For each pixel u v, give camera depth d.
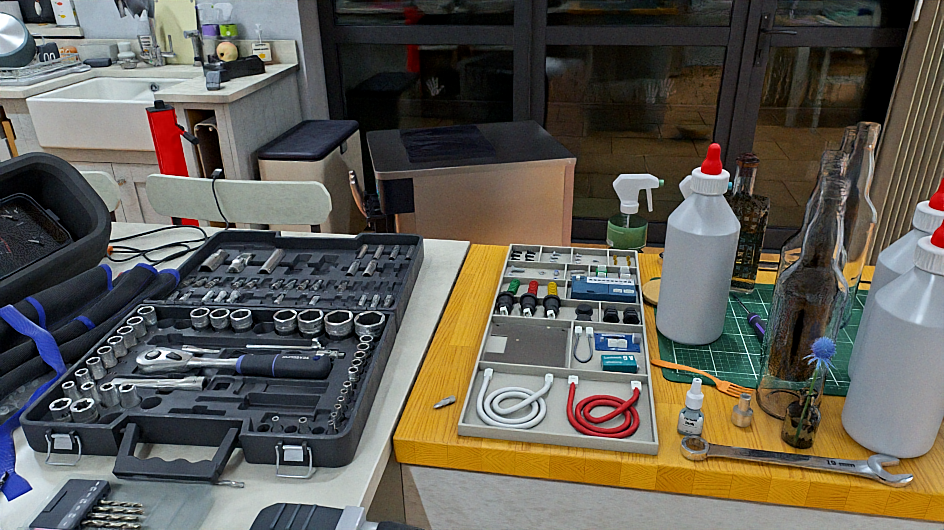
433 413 0.844
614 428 0.797
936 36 2.658
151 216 2.856
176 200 1.481
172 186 1.467
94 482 0.713
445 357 0.954
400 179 2.268
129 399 0.817
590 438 0.775
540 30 3.098
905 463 0.752
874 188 3.022
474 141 2.485
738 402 0.853
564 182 2.391
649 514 0.817
